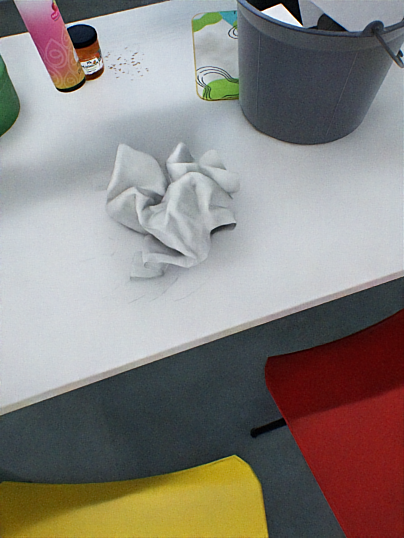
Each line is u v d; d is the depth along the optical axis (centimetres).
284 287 69.2
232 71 95.0
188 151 76.8
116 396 135.3
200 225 70.2
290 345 141.5
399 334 94.2
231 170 81.6
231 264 71.5
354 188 78.5
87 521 78.9
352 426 84.9
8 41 103.0
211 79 94.0
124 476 124.3
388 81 92.0
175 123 88.2
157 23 104.8
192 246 70.5
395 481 80.7
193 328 66.2
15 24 233.2
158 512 79.2
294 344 141.7
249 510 77.0
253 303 67.9
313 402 86.4
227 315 67.1
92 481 124.0
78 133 87.6
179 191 68.5
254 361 139.3
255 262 71.6
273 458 125.4
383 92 90.4
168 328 66.3
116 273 71.4
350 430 84.5
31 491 81.7
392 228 74.0
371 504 78.2
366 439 84.0
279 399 85.6
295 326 144.7
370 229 74.1
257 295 68.6
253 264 71.4
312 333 143.3
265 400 133.3
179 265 69.2
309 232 74.2
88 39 89.1
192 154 83.9
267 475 123.3
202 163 78.6
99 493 81.6
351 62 68.3
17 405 62.5
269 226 75.0
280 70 71.8
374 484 80.1
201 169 74.9
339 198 77.5
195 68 95.9
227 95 91.4
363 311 146.6
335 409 86.2
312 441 82.4
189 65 96.9
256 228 74.9
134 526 78.4
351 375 90.0
